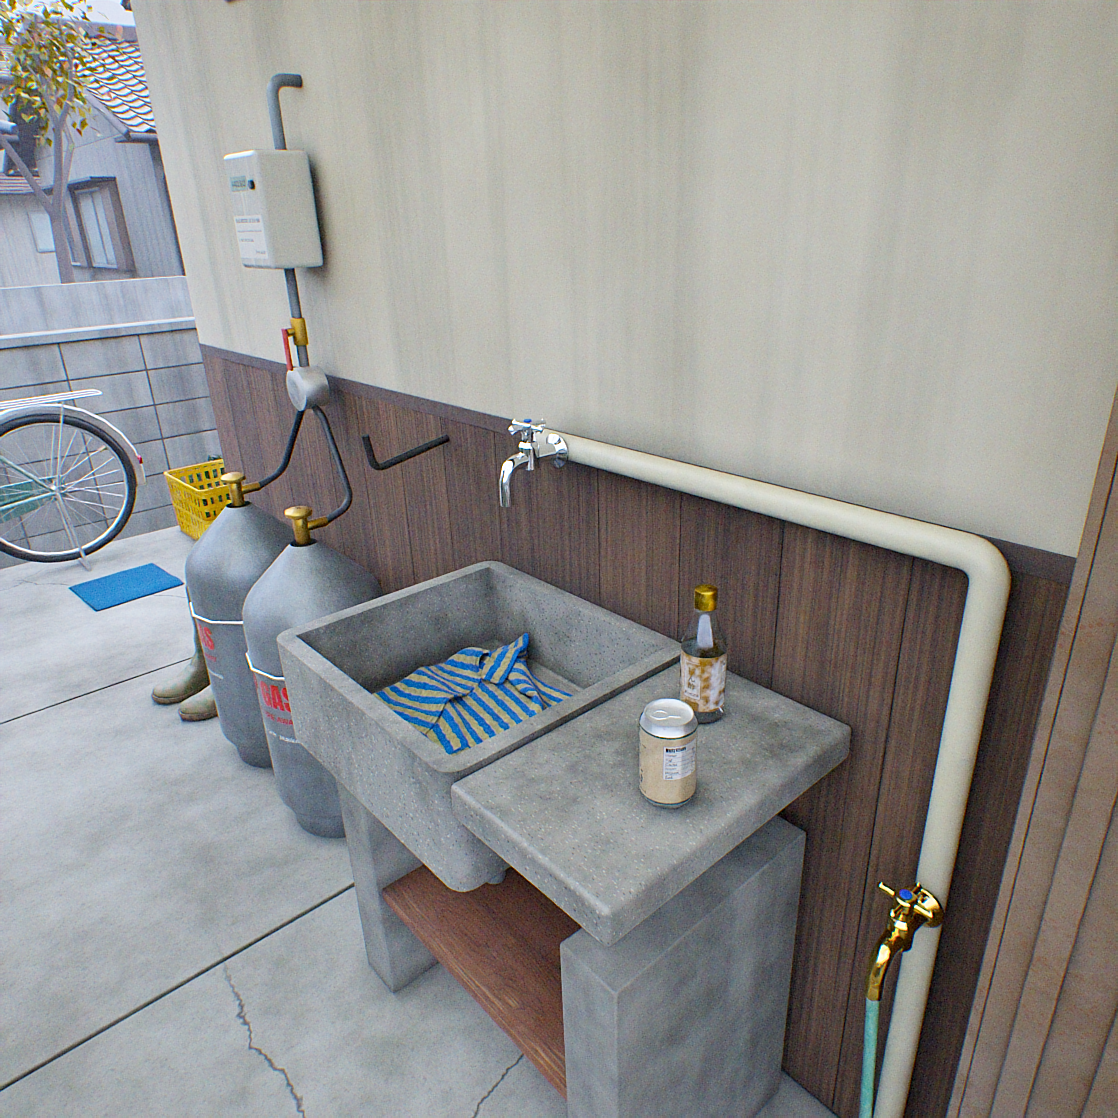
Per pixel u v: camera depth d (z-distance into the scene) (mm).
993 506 877
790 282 981
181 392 4791
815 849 1214
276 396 2244
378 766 1155
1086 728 702
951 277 843
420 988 1597
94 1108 1399
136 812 2106
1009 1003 839
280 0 1655
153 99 2301
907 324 890
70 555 3643
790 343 1005
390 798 1155
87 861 1948
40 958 1691
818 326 970
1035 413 820
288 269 1817
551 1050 1190
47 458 4428
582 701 1140
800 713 1111
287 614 1745
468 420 1573
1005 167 778
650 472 1175
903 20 808
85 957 1690
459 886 1079
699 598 1036
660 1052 1052
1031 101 747
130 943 1720
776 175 956
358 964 1654
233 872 1900
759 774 994
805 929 1278
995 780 964
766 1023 1269
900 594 988
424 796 1061
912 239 861
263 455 2445
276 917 1772
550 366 1354
